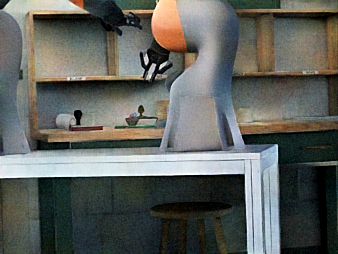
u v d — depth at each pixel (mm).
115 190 3370
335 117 3059
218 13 2249
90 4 2904
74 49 3309
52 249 3235
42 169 2239
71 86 3308
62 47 3297
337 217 3618
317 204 3593
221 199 3484
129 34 3363
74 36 3308
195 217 2924
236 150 2235
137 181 3392
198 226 3165
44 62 3280
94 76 3168
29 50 3152
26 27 3233
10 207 3256
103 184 3357
